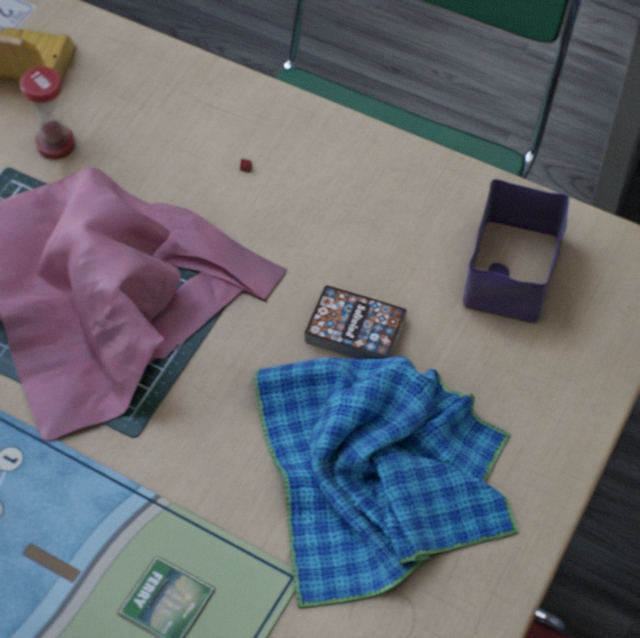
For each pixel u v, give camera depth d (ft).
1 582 4.338
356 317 4.781
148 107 5.334
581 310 4.861
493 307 4.820
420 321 4.838
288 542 4.415
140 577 4.347
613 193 7.339
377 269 4.949
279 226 5.046
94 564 4.369
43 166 5.188
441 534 4.399
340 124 5.290
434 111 8.541
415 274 4.938
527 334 4.810
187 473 4.539
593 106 8.560
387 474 4.397
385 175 5.165
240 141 5.248
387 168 5.182
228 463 4.558
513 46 8.814
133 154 5.216
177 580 4.333
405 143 5.242
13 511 4.462
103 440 4.601
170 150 5.226
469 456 4.533
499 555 4.392
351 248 4.996
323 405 4.615
